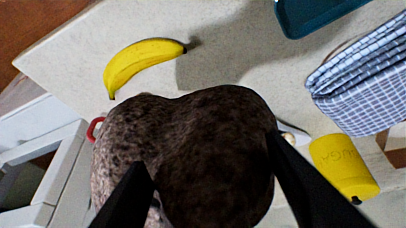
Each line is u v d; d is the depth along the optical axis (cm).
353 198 43.3
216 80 38.5
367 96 31.7
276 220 59.2
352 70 31.3
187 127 10.0
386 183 50.0
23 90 65.2
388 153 47.9
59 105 52.2
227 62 35.7
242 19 30.5
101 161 11.2
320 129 48.1
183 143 9.5
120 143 10.8
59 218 40.9
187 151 8.7
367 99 32.4
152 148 10.4
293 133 43.6
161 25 31.3
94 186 11.8
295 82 38.6
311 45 33.3
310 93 36.7
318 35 32.1
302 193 5.1
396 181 49.3
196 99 11.1
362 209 52.0
